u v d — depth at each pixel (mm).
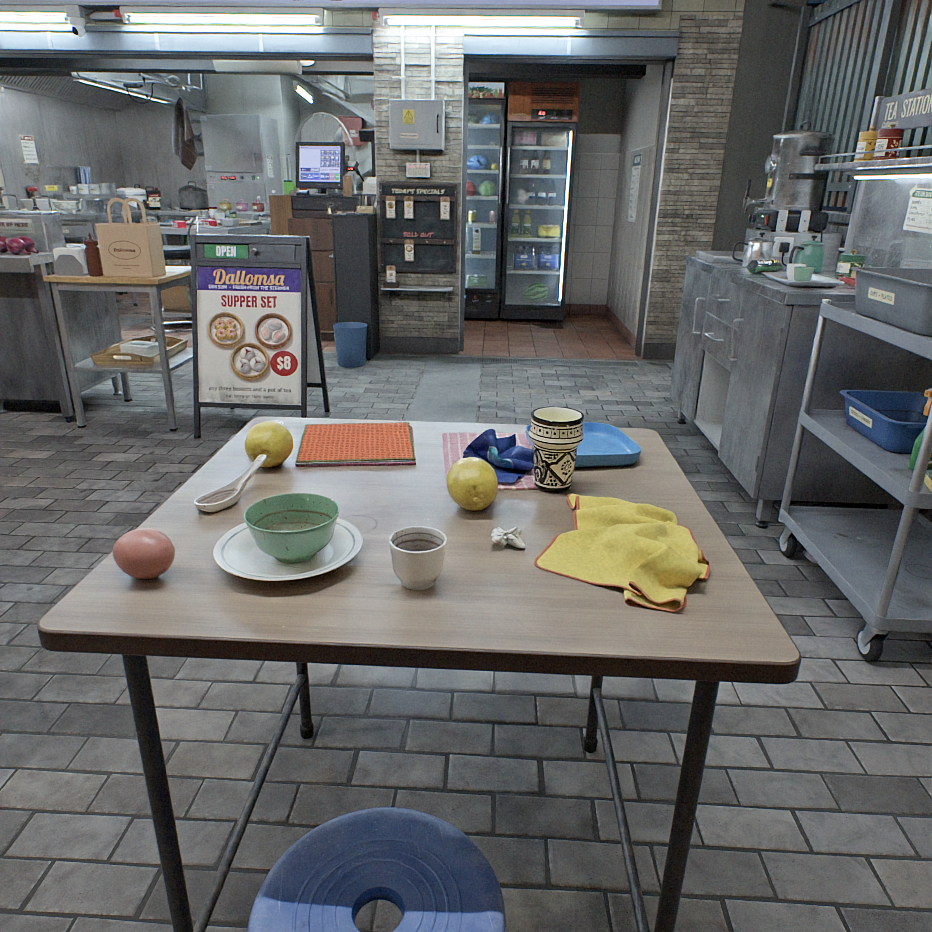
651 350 5360
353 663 736
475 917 772
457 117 4868
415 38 4701
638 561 856
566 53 4662
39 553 2436
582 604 806
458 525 988
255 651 736
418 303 5327
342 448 1242
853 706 1778
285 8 4584
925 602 1951
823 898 1293
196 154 6990
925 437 1669
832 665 1932
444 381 4673
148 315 6786
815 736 1680
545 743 1642
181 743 1624
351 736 1652
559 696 1799
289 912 774
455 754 1609
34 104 7373
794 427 2532
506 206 6383
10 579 2275
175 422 3640
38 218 3494
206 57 5002
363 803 1474
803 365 2451
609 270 7093
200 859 1345
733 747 1641
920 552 2224
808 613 2168
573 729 1687
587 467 1203
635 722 1712
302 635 741
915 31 3025
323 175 5537
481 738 1655
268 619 767
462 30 4668
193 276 3435
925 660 1961
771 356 2503
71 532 2585
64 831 1398
